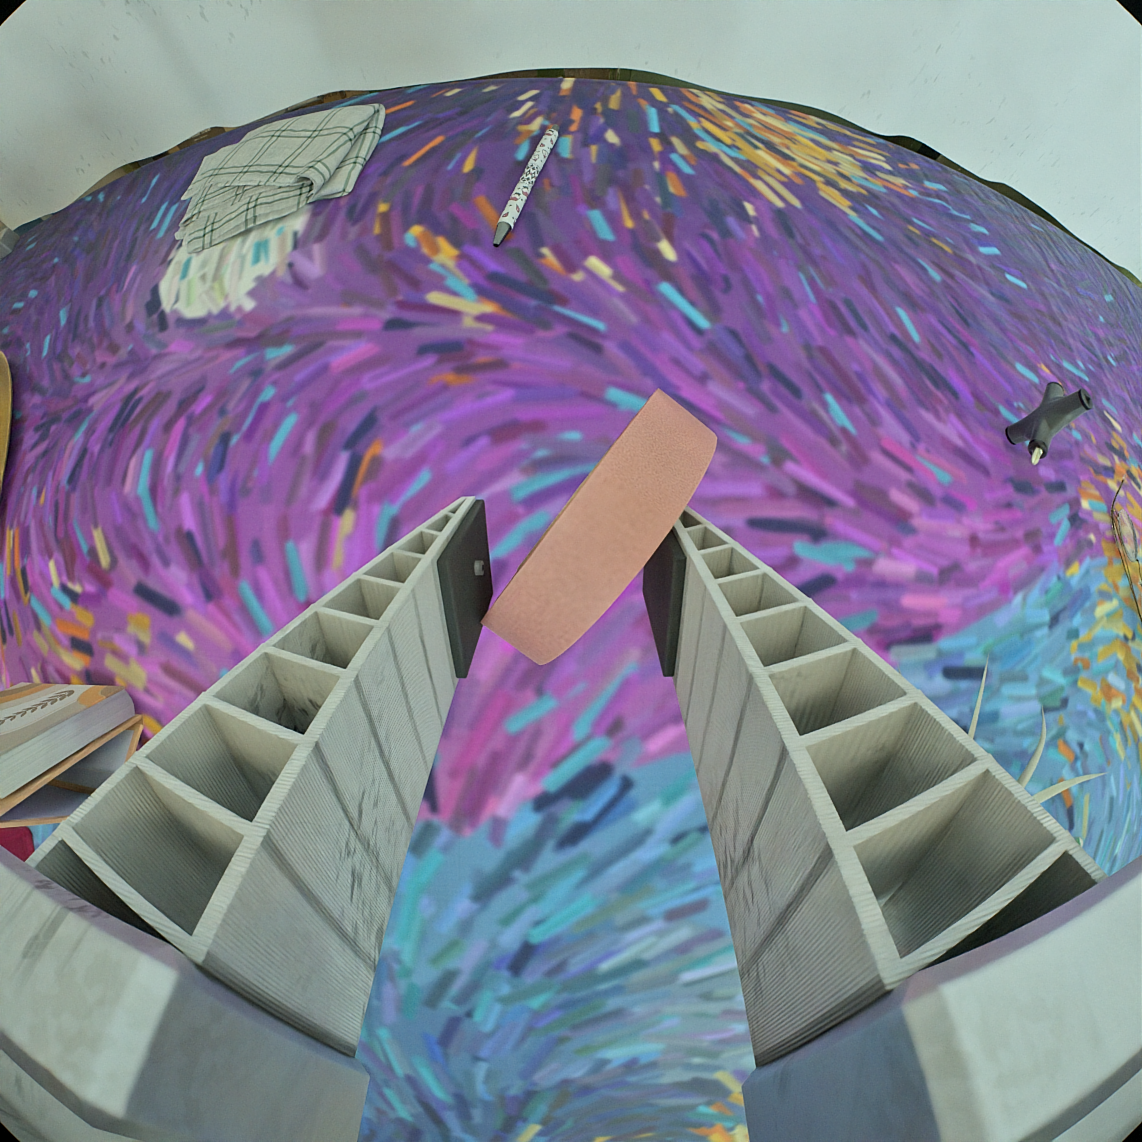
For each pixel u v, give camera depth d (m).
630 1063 0.186
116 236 0.250
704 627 0.061
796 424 0.234
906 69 0.204
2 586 0.208
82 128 0.195
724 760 0.051
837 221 0.259
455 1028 0.187
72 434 0.225
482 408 0.230
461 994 0.191
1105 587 0.230
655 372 0.235
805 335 0.242
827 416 0.236
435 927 0.196
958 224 0.269
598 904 0.201
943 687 0.218
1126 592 0.231
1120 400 0.256
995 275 0.263
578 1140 0.174
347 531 0.221
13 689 0.175
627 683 0.215
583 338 0.237
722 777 0.051
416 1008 0.188
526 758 0.210
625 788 0.209
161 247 0.246
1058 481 0.239
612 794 0.208
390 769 0.051
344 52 0.229
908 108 0.247
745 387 0.236
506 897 0.200
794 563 0.224
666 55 0.259
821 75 0.246
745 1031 0.189
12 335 0.237
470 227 0.247
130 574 0.214
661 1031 0.190
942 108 0.239
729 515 0.226
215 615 0.213
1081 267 0.281
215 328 0.235
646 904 0.201
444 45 0.236
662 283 0.244
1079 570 0.231
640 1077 0.184
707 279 0.245
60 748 0.141
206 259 0.244
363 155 0.247
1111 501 0.240
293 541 0.219
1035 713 0.217
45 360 0.233
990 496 0.234
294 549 0.219
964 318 0.253
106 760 0.184
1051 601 0.227
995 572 0.228
